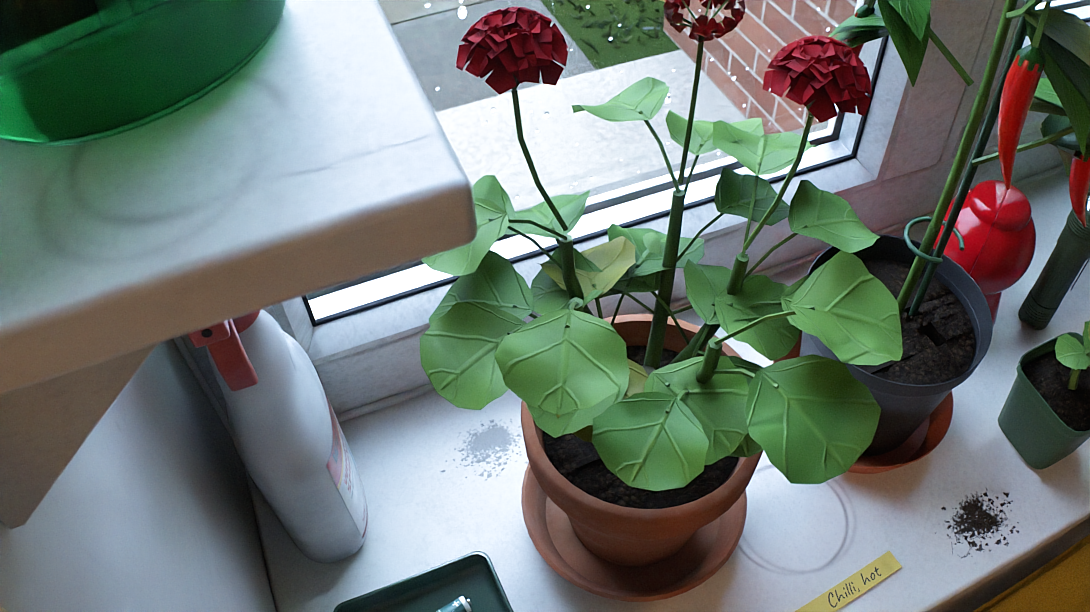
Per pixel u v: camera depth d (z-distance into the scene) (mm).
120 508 290
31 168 155
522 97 2316
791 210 378
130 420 340
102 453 291
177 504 370
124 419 332
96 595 238
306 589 504
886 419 495
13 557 191
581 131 2209
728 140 383
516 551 518
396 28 2815
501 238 594
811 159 634
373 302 547
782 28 1909
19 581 190
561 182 2081
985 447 547
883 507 524
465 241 154
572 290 382
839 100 292
